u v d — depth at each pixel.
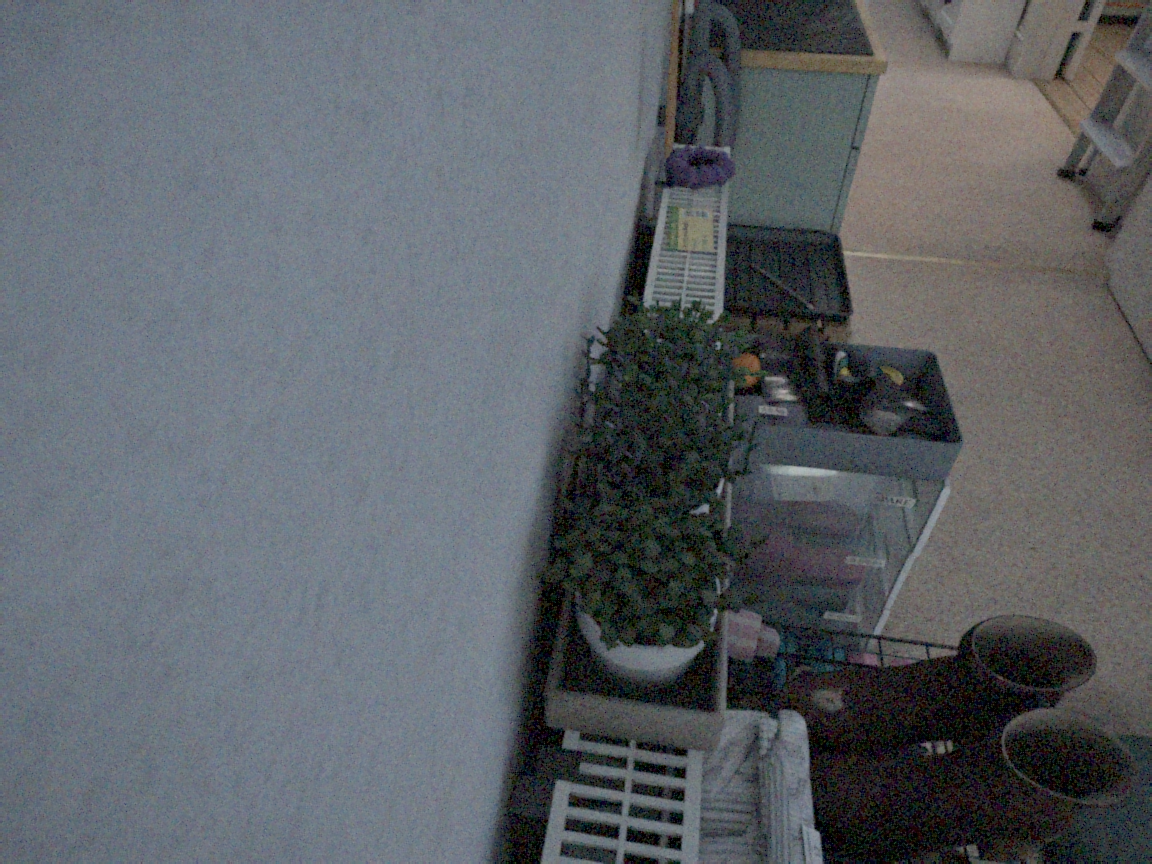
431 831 0.285
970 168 2.884
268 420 0.136
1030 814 0.696
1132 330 2.129
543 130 0.344
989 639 0.798
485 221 0.264
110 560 0.101
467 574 0.296
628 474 0.431
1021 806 0.694
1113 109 2.635
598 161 0.544
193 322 0.112
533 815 0.464
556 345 0.450
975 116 3.255
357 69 0.155
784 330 1.392
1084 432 1.827
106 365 0.096
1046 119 3.233
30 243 0.083
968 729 0.807
